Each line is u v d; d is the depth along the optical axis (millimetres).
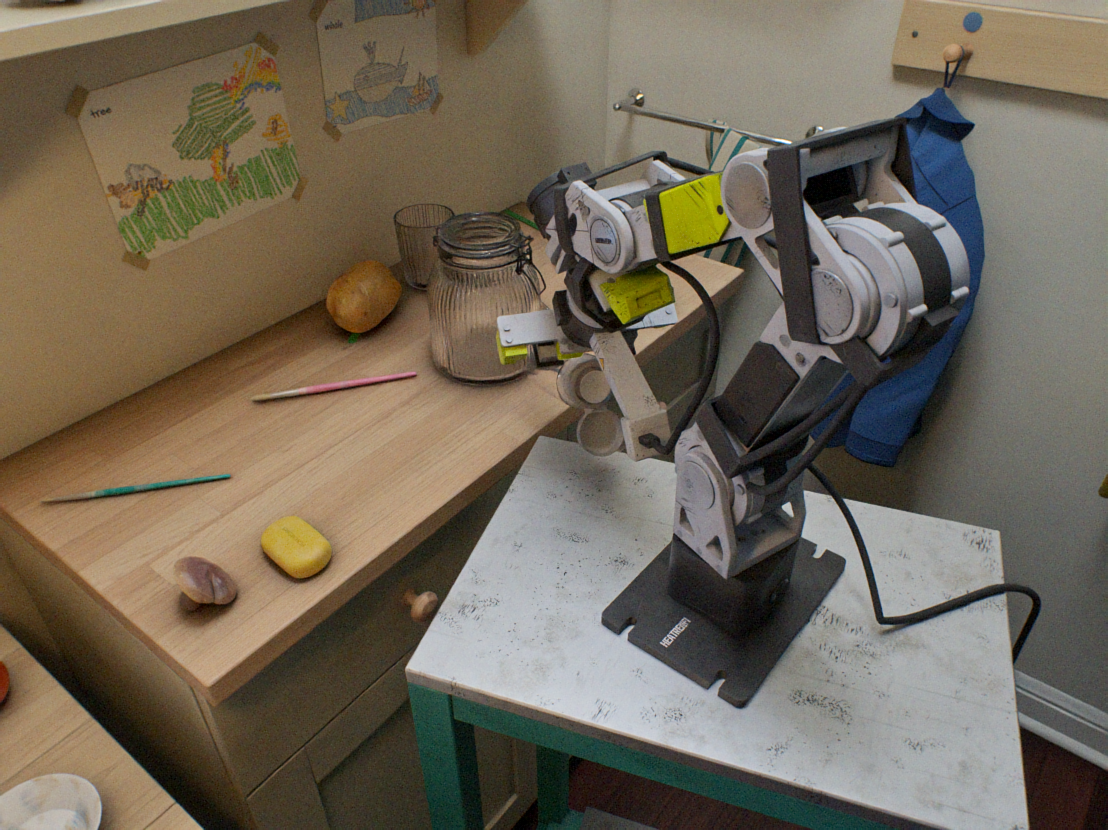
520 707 627
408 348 1082
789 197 449
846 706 621
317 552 767
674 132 1500
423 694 661
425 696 661
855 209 481
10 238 842
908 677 641
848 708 620
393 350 1079
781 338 512
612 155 1603
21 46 596
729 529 609
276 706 793
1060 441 1340
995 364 1346
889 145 475
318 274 1167
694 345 1275
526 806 1399
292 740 831
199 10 685
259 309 1110
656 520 777
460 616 689
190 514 841
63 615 926
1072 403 1301
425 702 666
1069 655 1513
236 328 1093
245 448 923
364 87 1112
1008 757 588
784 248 466
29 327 887
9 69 788
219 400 994
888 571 726
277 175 1056
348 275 1084
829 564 720
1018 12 1094
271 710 789
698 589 665
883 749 594
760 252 486
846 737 601
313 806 902
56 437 940
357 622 845
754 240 487
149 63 886
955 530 765
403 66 1150
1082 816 1481
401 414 971
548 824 1249
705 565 645
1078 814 1483
